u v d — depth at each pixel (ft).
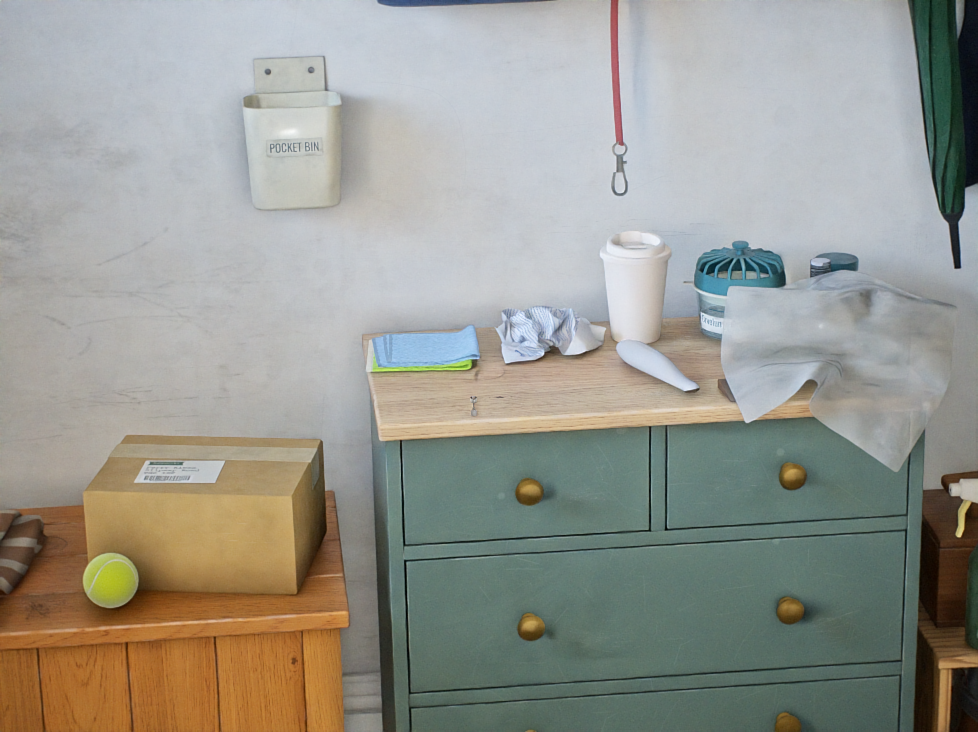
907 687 10.005
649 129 10.370
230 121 10.161
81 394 10.477
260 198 9.989
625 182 10.232
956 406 10.945
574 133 10.340
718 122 10.393
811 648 9.898
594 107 10.312
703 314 10.252
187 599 9.564
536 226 10.455
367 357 10.102
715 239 10.563
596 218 10.473
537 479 9.525
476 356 9.974
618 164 10.196
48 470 10.573
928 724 10.290
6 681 9.455
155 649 9.480
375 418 9.543
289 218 10.324
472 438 9.439
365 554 10.865
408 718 9.802
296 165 9.945
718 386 9.643
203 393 10.536
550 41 10.199
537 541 9.611
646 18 10.212
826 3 10.276
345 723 11.053
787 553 9.747
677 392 9.629
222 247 10.333
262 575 9.564
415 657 9.717
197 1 9.984
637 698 9.885
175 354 10.465
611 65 10.103
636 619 9.769
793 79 10.368
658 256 10.064
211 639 9.492
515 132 10.310
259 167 9.937
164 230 10.282
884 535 9.768
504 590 9.664
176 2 9.976
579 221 10.469
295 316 10.468
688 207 10.502
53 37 9.968
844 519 9.732
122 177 10.188
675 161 10.429
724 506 9.650
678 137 10.395
